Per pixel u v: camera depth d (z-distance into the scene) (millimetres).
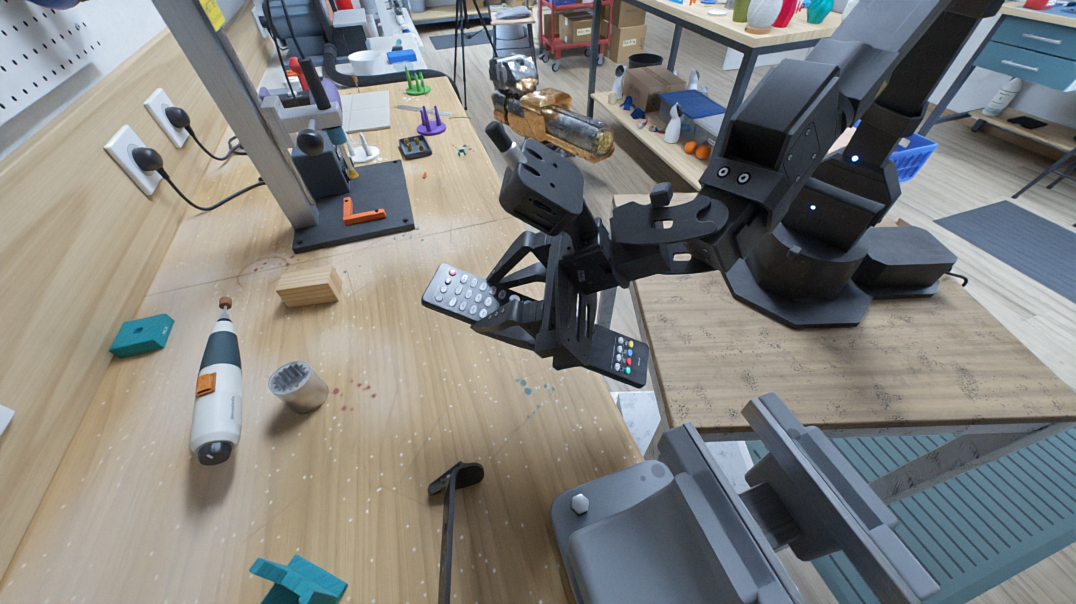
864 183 440
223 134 958
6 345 398
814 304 532
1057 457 1267
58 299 461
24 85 492
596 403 451
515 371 483
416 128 960
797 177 246
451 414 446
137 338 505
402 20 2014
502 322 296
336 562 351
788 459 291
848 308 526
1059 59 1991
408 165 837
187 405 461
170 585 343
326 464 411
